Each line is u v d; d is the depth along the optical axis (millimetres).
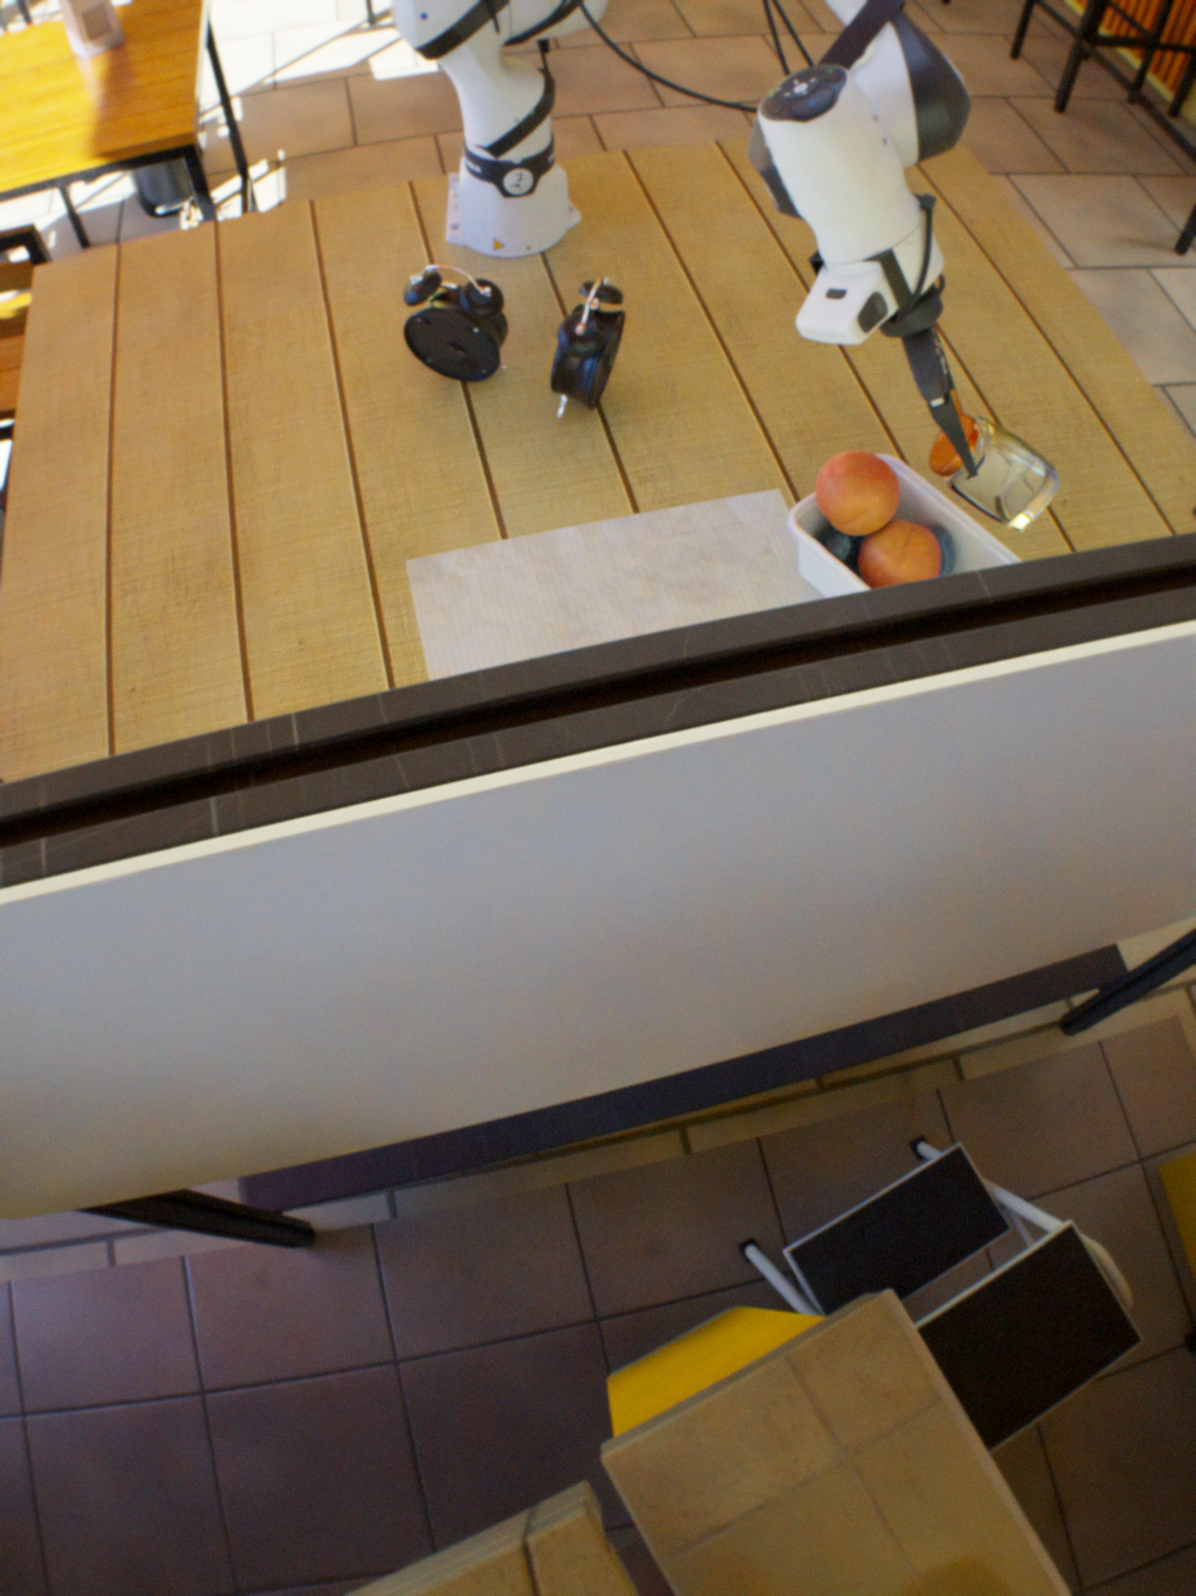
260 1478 1475
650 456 1166
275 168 2899
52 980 372
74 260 1337
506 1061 672
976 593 367
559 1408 1541
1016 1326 1206
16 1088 479
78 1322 1564
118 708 1016
